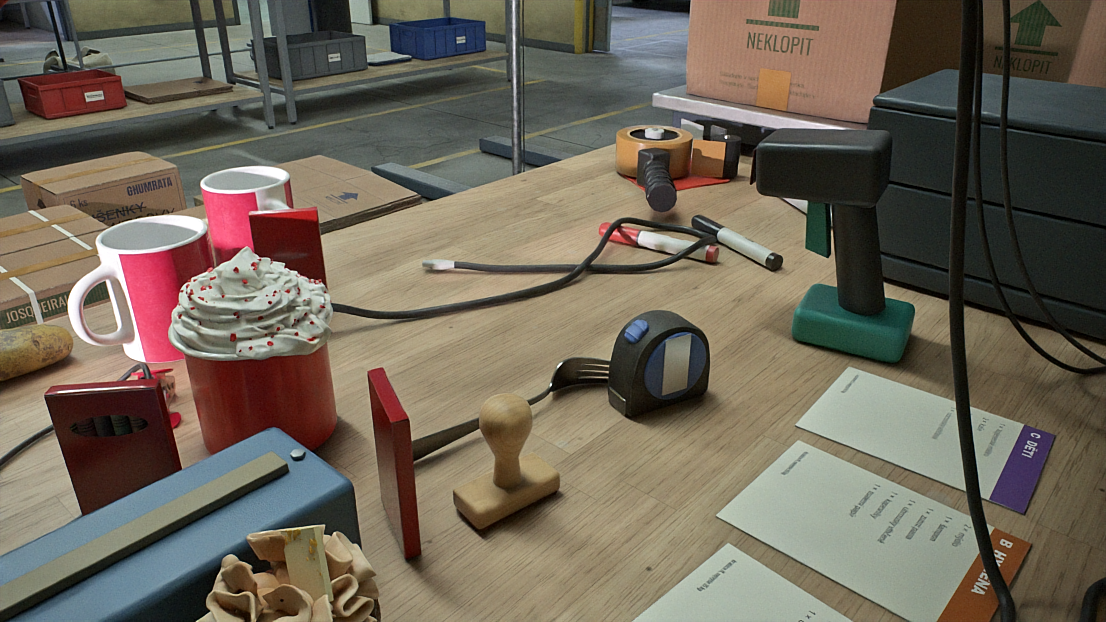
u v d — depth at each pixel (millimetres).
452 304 721
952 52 1241
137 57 7015
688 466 528
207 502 393
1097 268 665
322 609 325
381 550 457
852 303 659
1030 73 1516
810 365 647
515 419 454
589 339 683
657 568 446
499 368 638
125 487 461
